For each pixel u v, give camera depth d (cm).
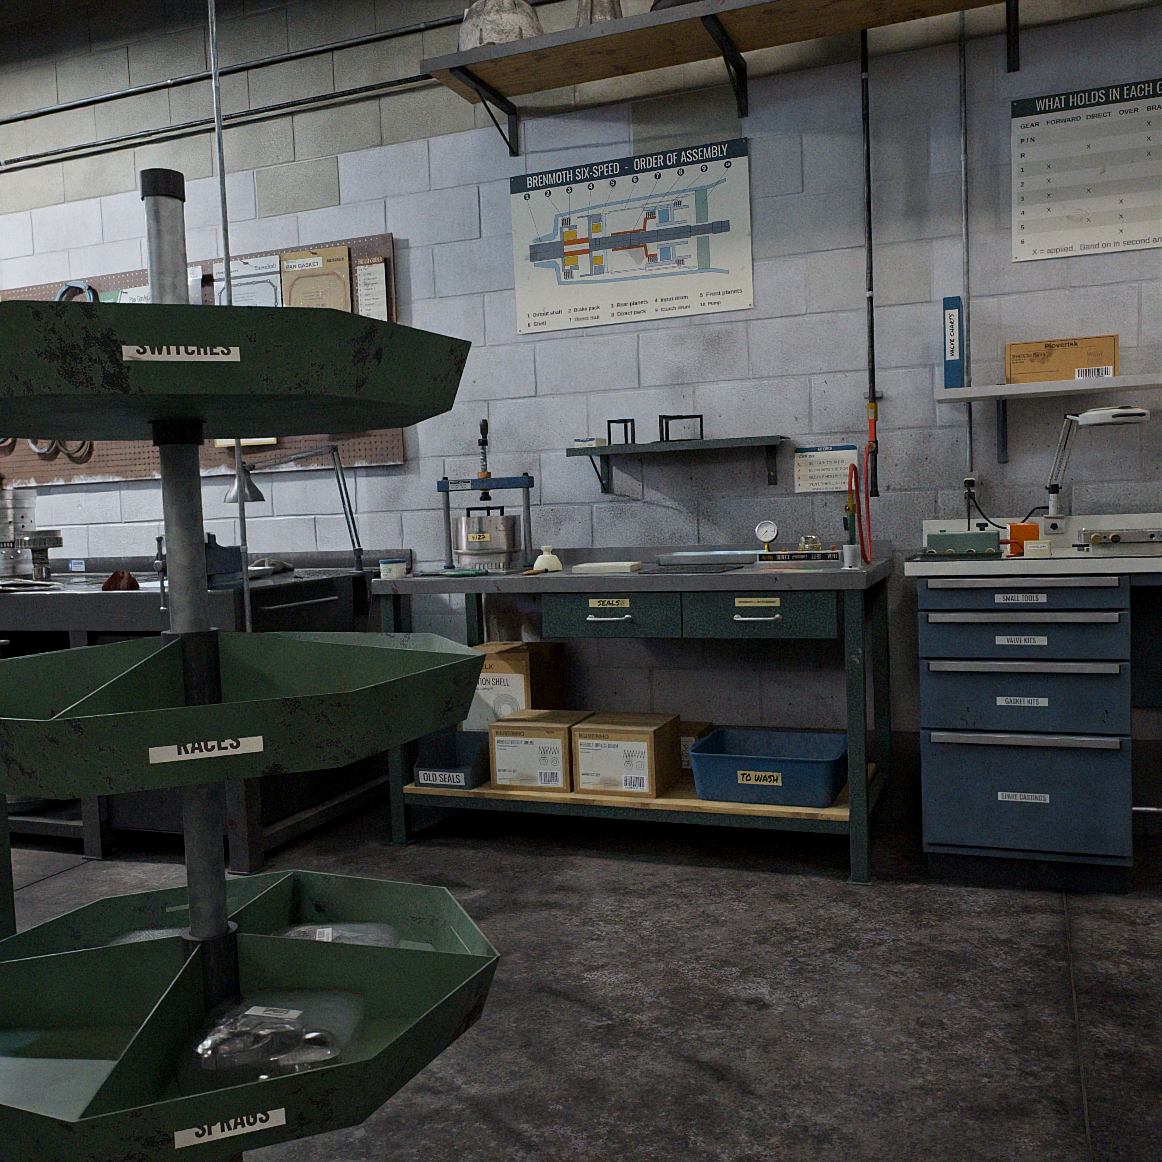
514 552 384.5
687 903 310.8
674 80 391.5
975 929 284.1
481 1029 240.2
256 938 148.1
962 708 310.7
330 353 117.7
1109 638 295.7
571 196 408.1
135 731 111.3
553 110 408.7
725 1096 209.2
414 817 410.3
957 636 309.8
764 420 388.9
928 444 369.6
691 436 398.8
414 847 373.3
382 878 342.8
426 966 147.7
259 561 434.6
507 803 360.9
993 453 362.5
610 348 407.5
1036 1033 228.5
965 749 311.2
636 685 413.7
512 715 379.3
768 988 254.7
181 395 114.6
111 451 492.2
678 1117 202.7
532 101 411.4
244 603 346.7
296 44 446.0
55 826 382.7
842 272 375.5
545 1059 226.0
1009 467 361.0
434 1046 136.3
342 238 445.1
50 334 107.2
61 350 108.0
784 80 377.8
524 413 421.9
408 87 429.7
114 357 109.9
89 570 504.3
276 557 466.6
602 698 419.0
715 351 393.4
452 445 434.1
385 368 127.3
